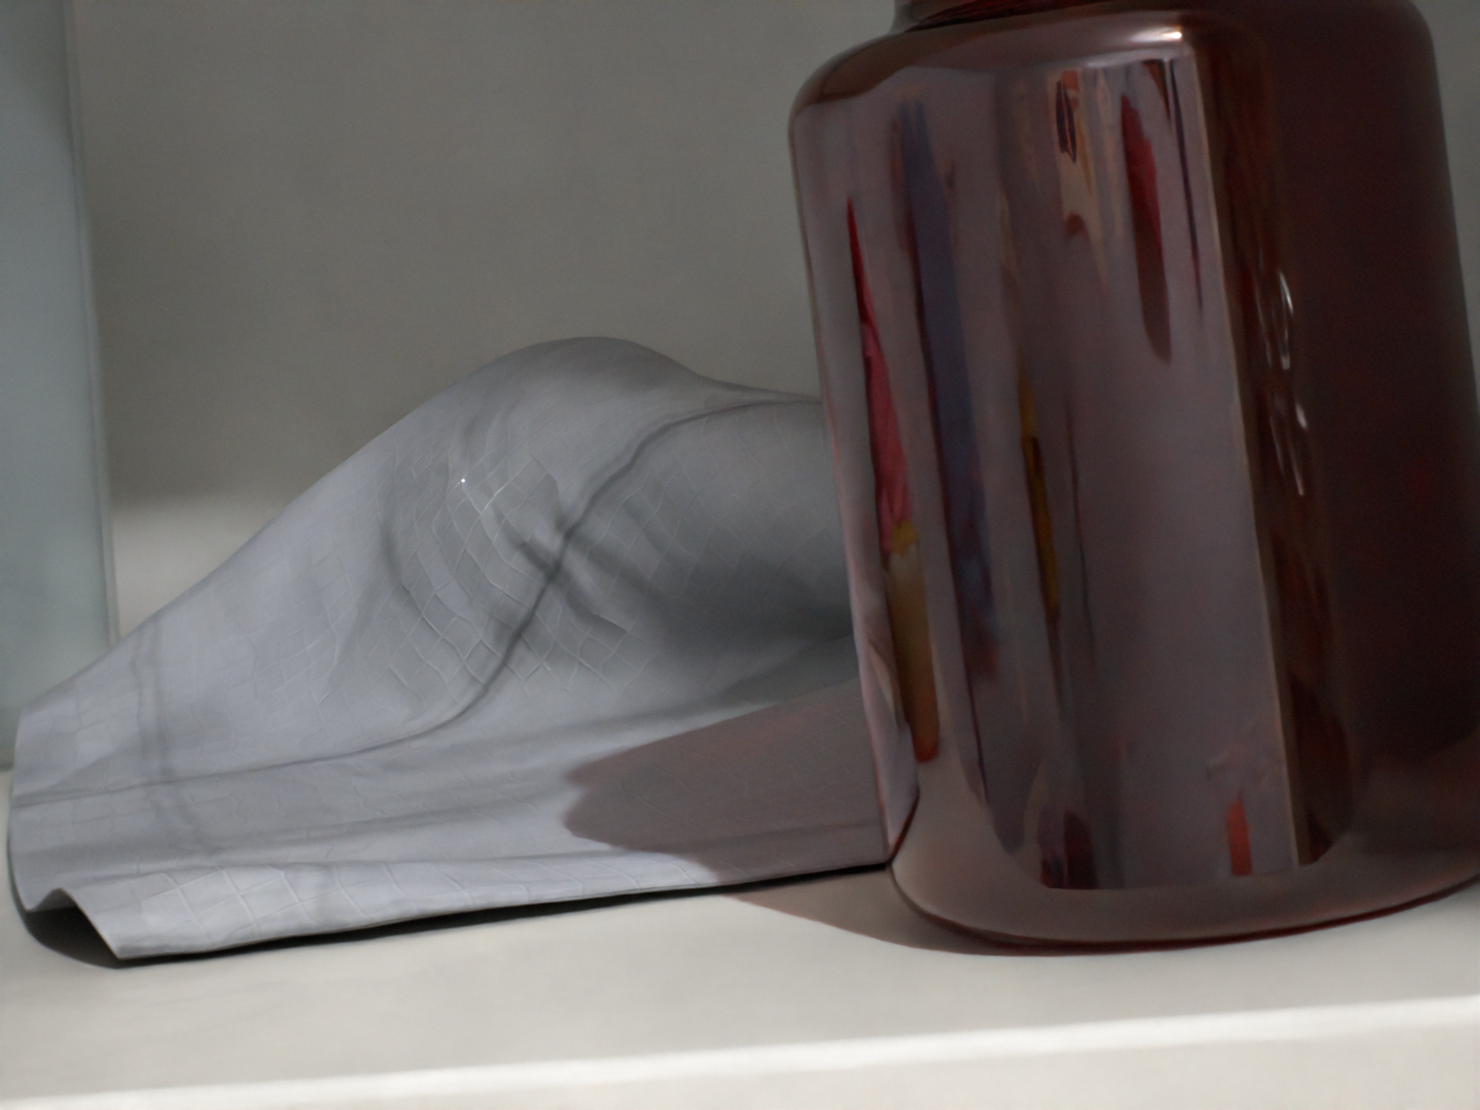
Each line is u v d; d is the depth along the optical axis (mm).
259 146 647
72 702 488
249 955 297
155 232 655
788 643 428
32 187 663
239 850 360
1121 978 231
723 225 620
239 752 465
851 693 361
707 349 624
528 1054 233
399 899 295
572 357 476
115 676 491
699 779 349
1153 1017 217
